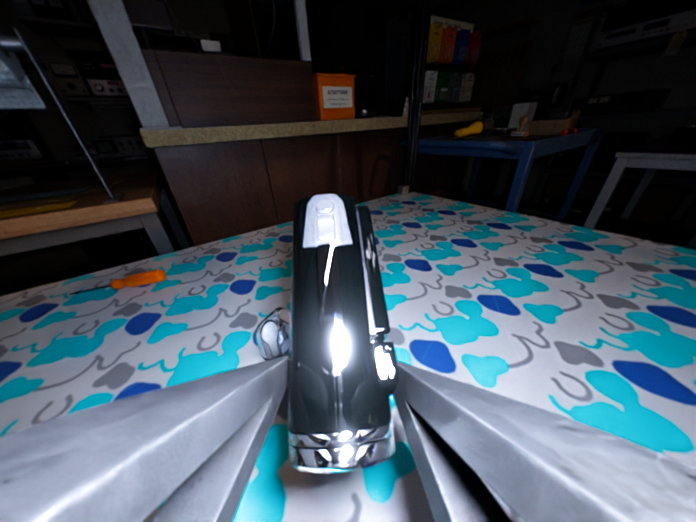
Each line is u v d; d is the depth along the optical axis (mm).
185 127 647
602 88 1979
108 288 422
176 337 309
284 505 165
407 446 191
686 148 1051
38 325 347
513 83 2423
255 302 362
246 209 835
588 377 231
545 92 2063
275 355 254
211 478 55
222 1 2206
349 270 89
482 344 271
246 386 57
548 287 352
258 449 68
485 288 358
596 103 1738
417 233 548
